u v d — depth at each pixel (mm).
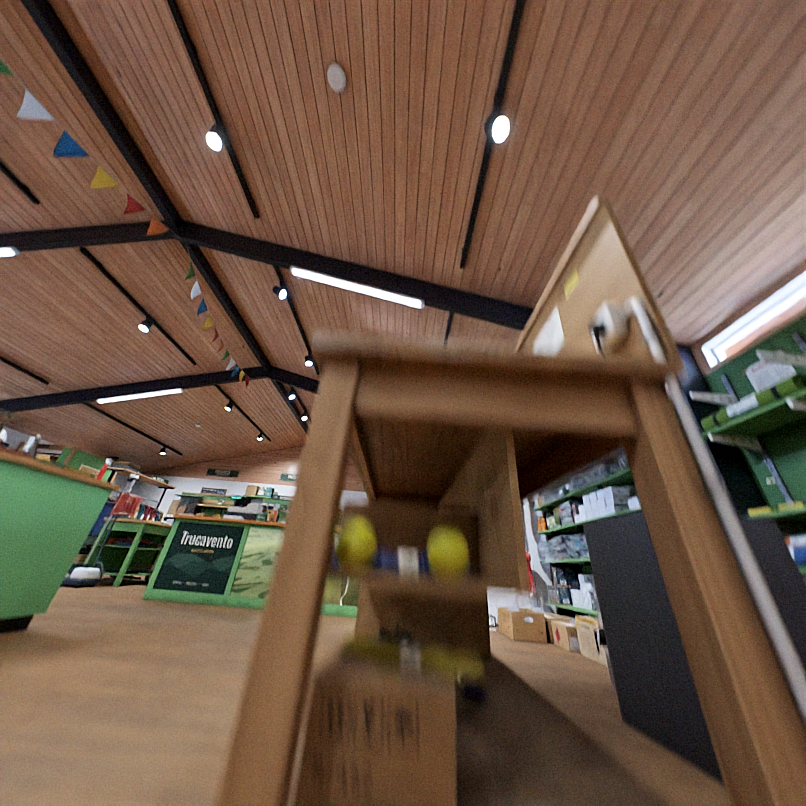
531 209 1912
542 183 1784
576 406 560
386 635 1113
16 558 1750
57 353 4138
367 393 563
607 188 1701
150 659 1536
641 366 552
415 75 1577
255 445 7767
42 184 2587
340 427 512
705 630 399
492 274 2374
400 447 982
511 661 2072
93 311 3696
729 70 1252
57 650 1551
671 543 459
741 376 1948
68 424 5558
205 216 2859
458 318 2871
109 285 3453
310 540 426
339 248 2653
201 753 852
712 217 1657
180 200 2798
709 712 386
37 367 4283
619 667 1334
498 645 2525
